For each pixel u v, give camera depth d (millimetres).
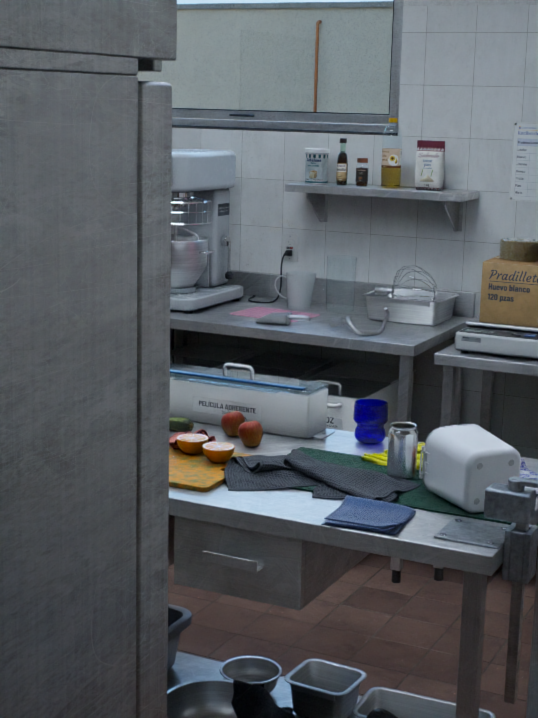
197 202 4885
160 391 1174
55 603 1050
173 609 3391
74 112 997
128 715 1181
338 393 5129
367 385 5149
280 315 4673
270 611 4316
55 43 965
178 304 4884
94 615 1108
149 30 1082
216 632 4134
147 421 1158
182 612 3370
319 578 2642
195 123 5465
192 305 4889
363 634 4148
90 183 1028
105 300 1067
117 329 1089
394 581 4598
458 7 4803
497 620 4289
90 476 1077
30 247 965
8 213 936
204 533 2638
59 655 1065
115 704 1158
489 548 2379
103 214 1050
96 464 1083
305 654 3987
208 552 2605
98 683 1127
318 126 5212
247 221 5362
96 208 1040
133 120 1075
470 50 4811
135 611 1172
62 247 1003
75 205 1013
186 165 4842
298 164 5211
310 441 3098
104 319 1069
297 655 3978
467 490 2538
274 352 5314
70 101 991
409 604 4407
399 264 5090
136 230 1099
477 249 4934
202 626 4182
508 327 4461
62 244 1002
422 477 2666
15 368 965
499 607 4401
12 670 1006
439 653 4019
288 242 5289
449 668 3913
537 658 3009
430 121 4930
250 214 5350
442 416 4508
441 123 4911
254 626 4189
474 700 2440
